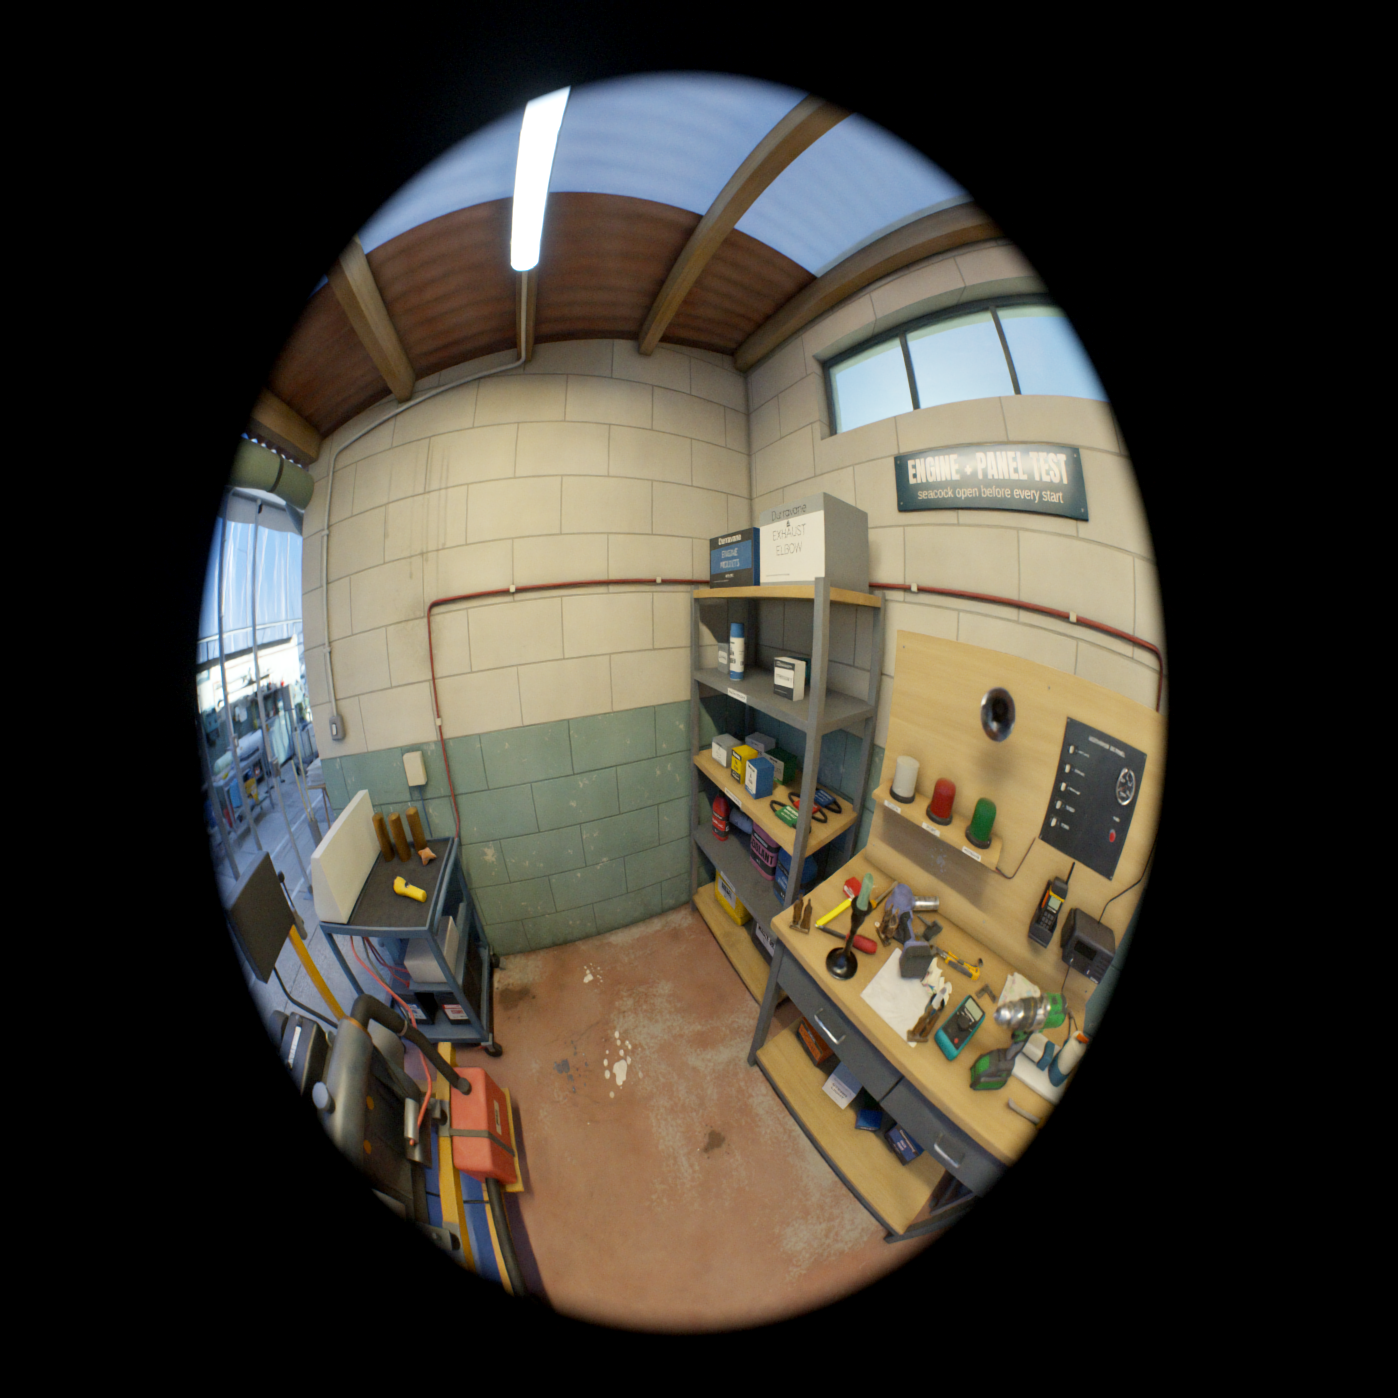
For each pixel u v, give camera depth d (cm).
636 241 59.0
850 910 76.8
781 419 128.0
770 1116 75.5
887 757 86.6
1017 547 45.7
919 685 74.0
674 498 142.1
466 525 102.0
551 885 148.3
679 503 143.7
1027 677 41.2
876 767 106.8
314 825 120.3
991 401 38.8
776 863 134.0
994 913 46.1
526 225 30.3
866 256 48.9
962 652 59.6
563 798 144.2
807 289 80.2
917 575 82.3
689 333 119.8
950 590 70.2
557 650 131.5
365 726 90.7
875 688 99.3
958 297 31.8
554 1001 123.3
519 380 96.3
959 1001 38.7
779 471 137.2
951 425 55.7
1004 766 48.3
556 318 86.9
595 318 96.3
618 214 45.2
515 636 121.7
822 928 71.7
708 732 175.4
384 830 88.9
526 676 127.0
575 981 136.5
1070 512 24.5
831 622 122.9
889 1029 42.2
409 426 76.0
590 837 154.2
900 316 57.1
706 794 182.8
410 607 95.9
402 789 104.2
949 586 71.4
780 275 77.0
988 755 53.2
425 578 97.3
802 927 73.6
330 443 51.2
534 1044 99.6
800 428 118.4
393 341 42.3
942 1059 29.5
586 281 72.2
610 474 126.3
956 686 62.3
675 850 180.4
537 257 44.2
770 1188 47.8
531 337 81.7
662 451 134.4
